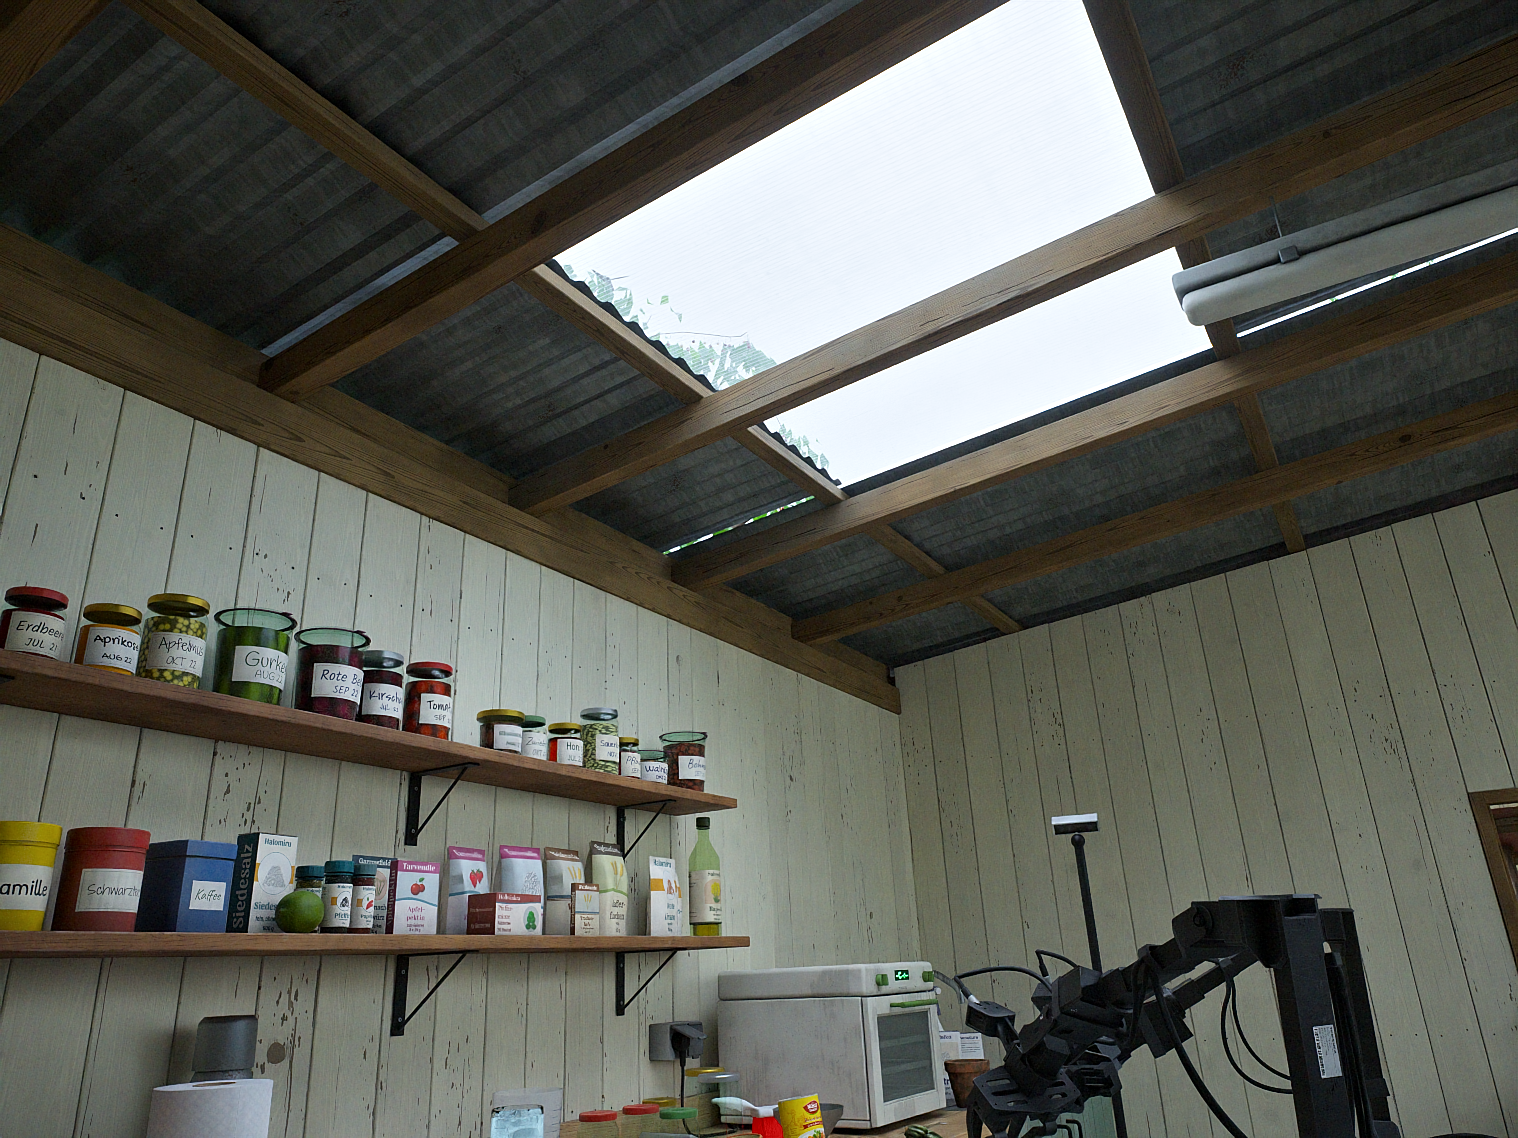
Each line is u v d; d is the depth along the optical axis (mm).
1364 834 3039
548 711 2264
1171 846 3300
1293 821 3144
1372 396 2559
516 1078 1955
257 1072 1537
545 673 2284
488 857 2021
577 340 1984
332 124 1426
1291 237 1590
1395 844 2993
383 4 1323
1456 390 2594
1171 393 2286
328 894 1538
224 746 1610
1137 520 2925
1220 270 1634
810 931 3006
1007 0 1280
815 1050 2262
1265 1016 3035
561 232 1555
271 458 1803
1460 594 3089
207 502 1680
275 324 1849
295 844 1570
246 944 1359
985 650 3816
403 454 2125
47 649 1296
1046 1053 1191
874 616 3271
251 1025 1419
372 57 1385
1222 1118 1005
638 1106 1933
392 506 2015
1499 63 1519
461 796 1998
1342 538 3410
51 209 1549
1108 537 2954
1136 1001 1044
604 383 2126
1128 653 3545
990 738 3709
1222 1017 1414
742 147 1446
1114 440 2358
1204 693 3382
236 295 1777
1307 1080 874
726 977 2437
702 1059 2446
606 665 2475
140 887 1332
